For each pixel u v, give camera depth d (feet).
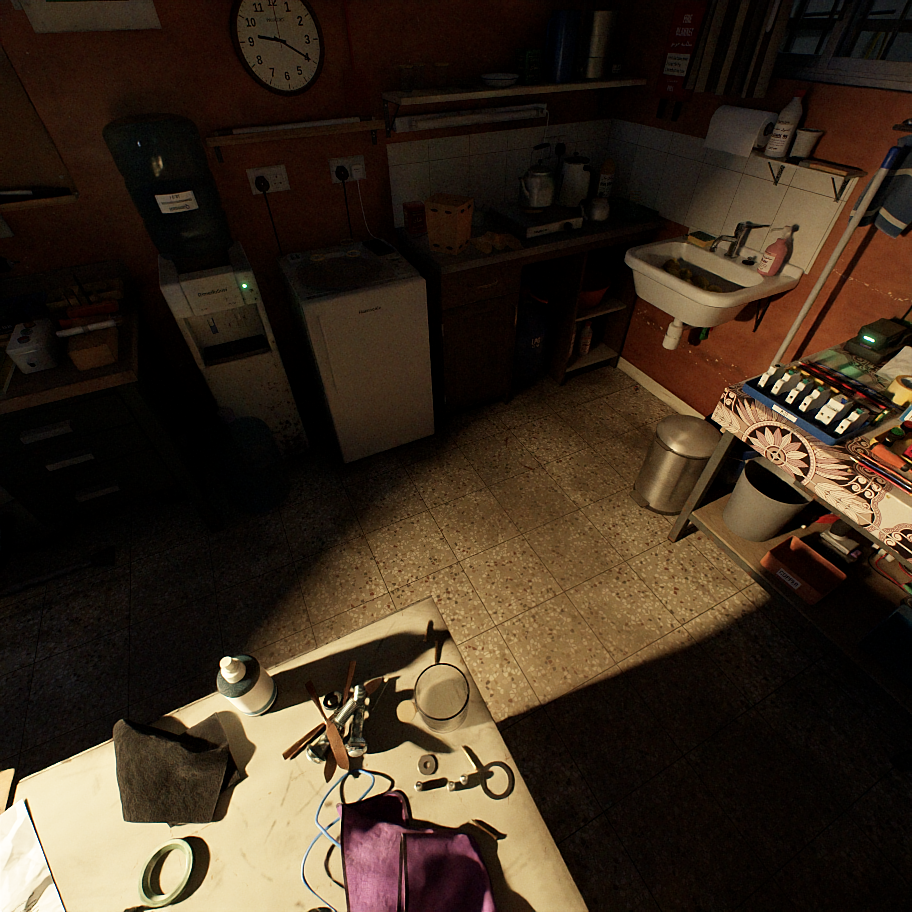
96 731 4.626
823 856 3.873
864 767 4.322
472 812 1.997
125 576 5.901
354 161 6.077
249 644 5.250
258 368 6.163
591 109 7.102
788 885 3.748
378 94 5.760
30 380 4.287
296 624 5.414
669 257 6.638
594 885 3.769
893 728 4.551
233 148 5.458
